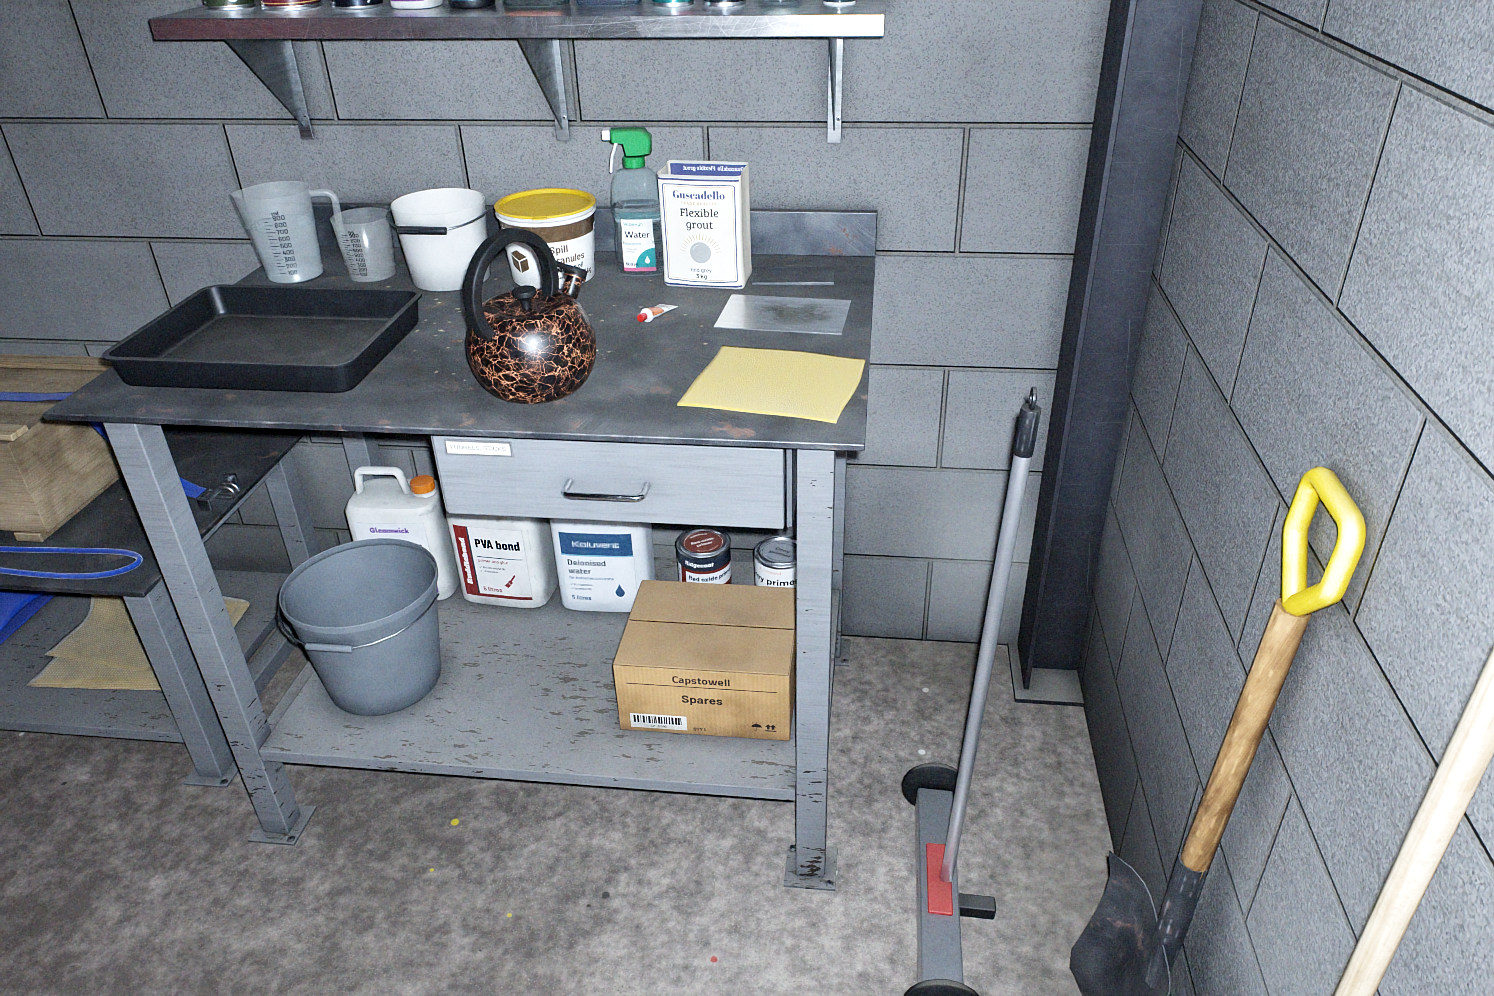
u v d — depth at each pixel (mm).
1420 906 863
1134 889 1497
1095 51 1709
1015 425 2081
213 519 1956
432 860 1905
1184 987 1459
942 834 1838
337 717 1907
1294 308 1180
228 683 1759
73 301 2179
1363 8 1042
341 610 1998
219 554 2500
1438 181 886
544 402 1430
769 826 1955
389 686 1871
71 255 2122
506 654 2045
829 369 1505
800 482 1421
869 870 1867
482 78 1844
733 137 1848
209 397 1476
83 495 1976
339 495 2366
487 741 1848
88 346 2233
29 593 2352
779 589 1949
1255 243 1313
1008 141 1798
